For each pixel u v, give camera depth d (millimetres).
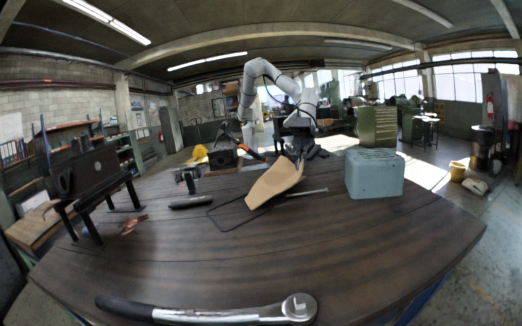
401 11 2395
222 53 5036
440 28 2437
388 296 170
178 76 6701
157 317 157
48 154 1347
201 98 7938
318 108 9097
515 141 1392
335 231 338
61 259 233
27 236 247
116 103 3707
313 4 2781
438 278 170
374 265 232
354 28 3756
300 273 255
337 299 194
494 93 1218
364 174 412
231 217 448
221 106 10282
